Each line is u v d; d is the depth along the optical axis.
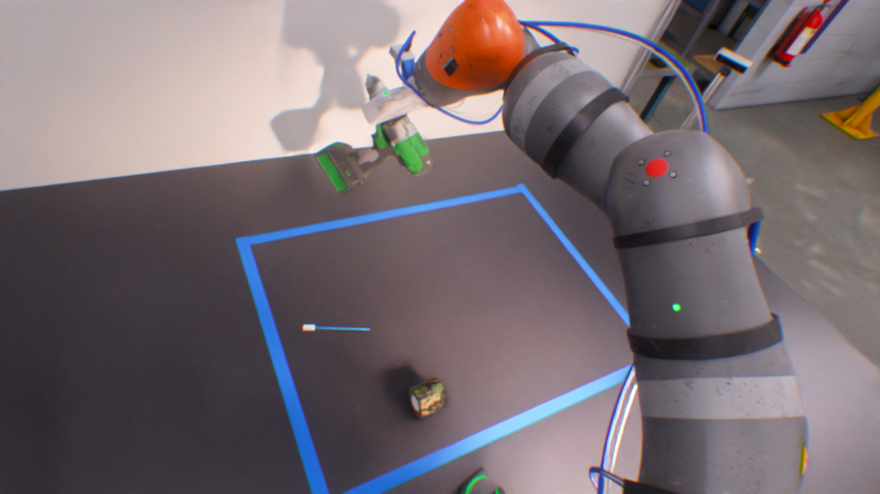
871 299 2.755
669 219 0.409
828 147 4.060
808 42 3.823
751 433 0.378
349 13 1.007
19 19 0.768
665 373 0.424
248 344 0.851
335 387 0.833
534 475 0.806
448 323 0.975
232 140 1.106
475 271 1.087
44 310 0.812
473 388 0.890
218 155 1.119
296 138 1.183
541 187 1.357
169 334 0.832
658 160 0.424
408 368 0.888
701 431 0.392
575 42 1.373
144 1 0.826
